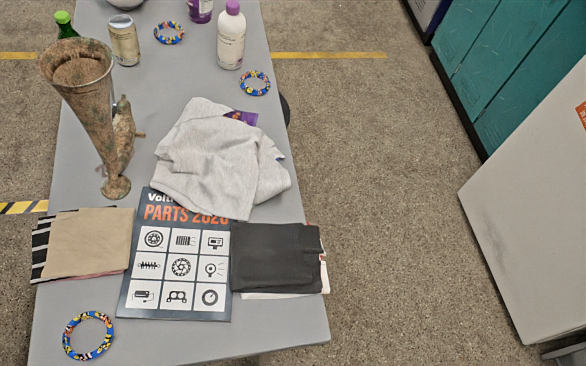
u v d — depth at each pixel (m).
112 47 1.074
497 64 1.924
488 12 1.959
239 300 0.827
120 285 0.805
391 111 2.229
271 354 1.113
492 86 1.965
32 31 2.122
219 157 0.966
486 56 1.991
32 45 2.072
